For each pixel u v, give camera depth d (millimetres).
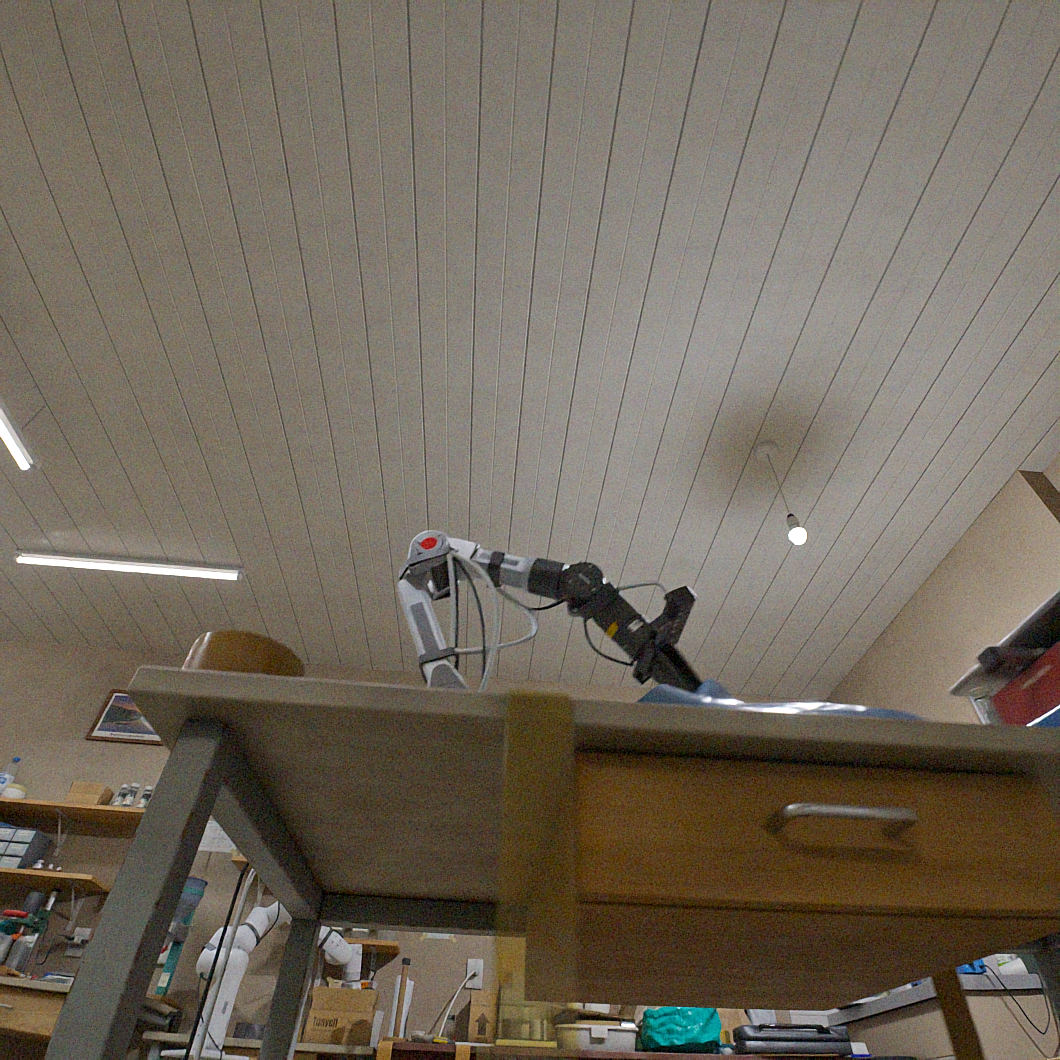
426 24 1661
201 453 2763
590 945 542
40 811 3118
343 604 3527
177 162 1917
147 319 2303
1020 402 2463
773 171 1900
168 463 2809
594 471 2784
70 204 2010
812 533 3027
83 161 1916
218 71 1744
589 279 2162
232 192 1979
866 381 2418
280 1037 737
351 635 3744
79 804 3063
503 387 2485
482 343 2349
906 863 465
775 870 454
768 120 1802
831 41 1661
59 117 1826
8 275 2186
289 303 2249
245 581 3403
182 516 3052
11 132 1853
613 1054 2151
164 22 1659
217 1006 2110
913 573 3217
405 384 2486
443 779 564
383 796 597
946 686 3038
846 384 2431
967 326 2241
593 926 492
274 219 2038
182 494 2945
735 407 2523
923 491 2814
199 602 3552
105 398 2561
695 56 1697
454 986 2875
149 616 3664
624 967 611
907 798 501
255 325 2314
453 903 856
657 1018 2261
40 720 3559
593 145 1864
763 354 2349
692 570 3244
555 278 2163
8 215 2035
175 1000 2734
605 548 3141
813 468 2738
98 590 3498
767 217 1997
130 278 2190
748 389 2461
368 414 2593
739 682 4013
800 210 1978
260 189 1972
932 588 3199
